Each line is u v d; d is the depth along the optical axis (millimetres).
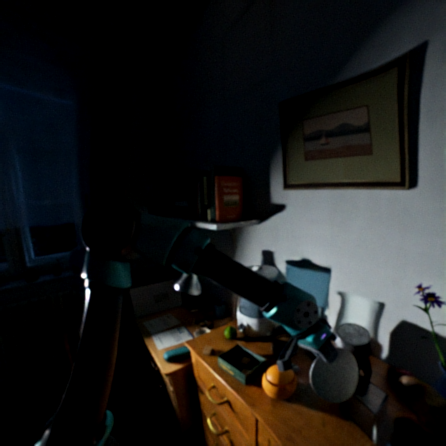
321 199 761
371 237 619
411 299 517
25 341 1357
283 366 362
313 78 694
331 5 593
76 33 1430
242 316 805
